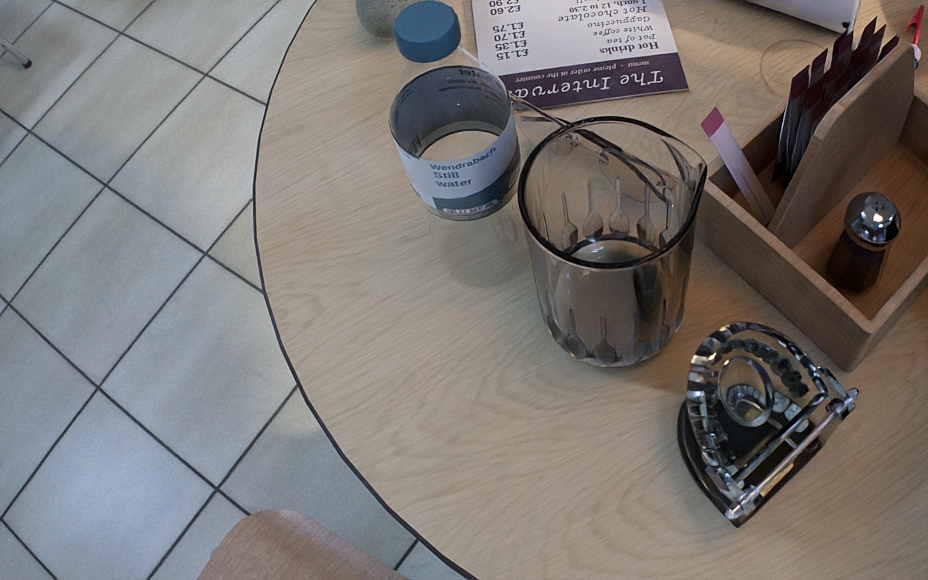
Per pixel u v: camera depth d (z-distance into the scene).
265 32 1.779
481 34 0.687
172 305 1.507
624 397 0.539
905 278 0.533
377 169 0.646
